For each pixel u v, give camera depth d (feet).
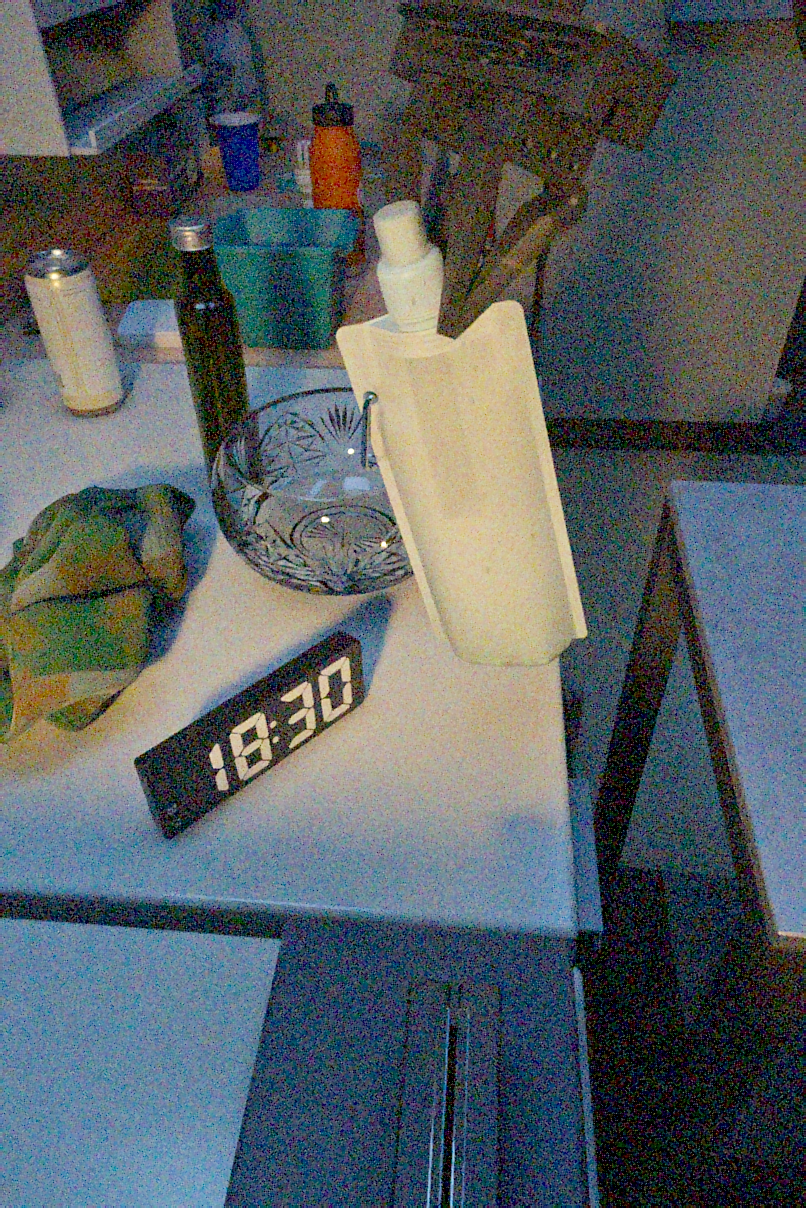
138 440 2.867
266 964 1.473
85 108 3.650
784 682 2.075
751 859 1.756
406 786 1.753
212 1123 1.291
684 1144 2.301
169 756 1.568
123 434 2.900
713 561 2.443
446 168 7.080
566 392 8.261
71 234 4.370
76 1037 1.390
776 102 6.573
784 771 1.871
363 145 5.964
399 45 1.269
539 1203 1.071
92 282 2.762
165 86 3.750
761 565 2.425
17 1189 1.236
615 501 7.870
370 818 1.695
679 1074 2.233
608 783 3.626
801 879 1.673
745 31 6.311
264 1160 1.110
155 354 3.542
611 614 6.667
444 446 1.388
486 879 1.589
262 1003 1.423
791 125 6.662
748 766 1.883
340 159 3.832
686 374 8.027
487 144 1.032
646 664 3.147
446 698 1.940
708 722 2.155
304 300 3.389
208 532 2.455
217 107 5.362
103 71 3.975
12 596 1.854
